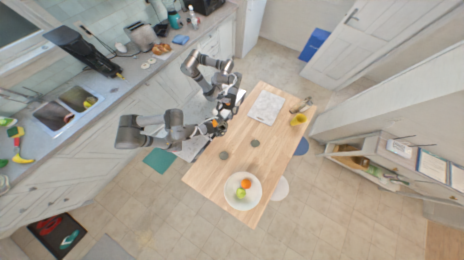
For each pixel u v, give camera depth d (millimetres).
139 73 1090
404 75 993
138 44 1093
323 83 2160
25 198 887
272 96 1020
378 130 1110
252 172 806
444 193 996
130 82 1051
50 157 844
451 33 1477
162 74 1239
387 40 1334
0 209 814
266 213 1488
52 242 1331
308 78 2253
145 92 1204
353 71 1745
